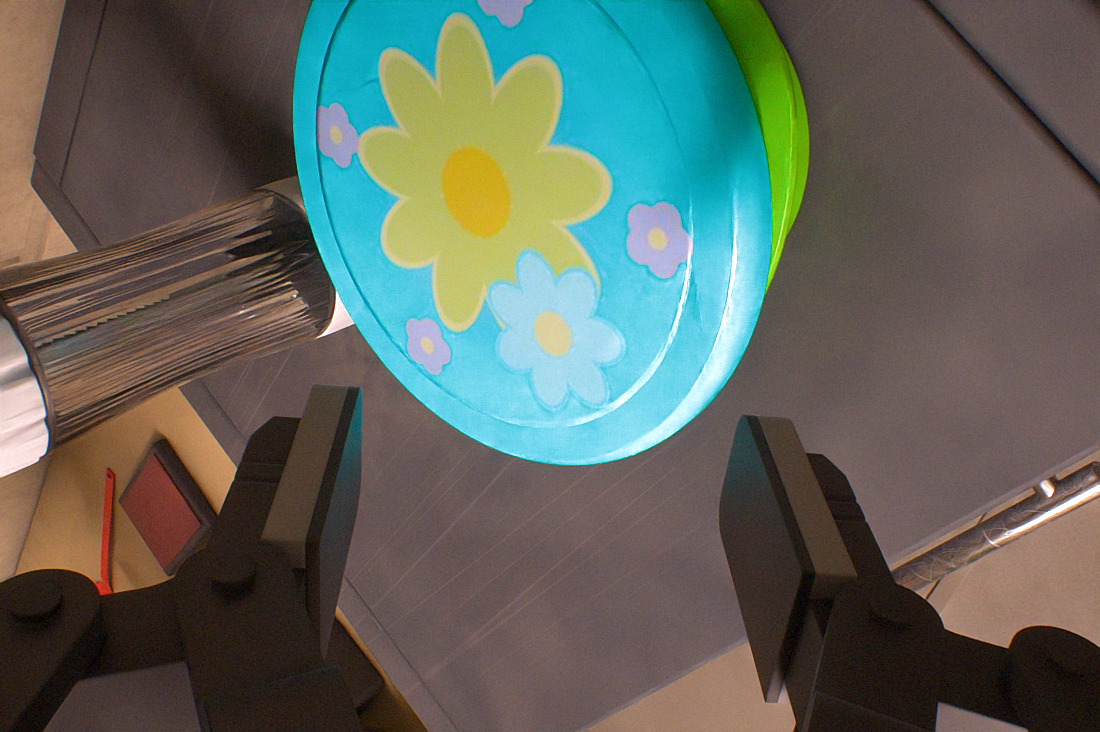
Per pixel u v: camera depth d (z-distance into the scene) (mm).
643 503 354
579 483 371
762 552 138
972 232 252
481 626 441
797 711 125
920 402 276
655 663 380
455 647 460
